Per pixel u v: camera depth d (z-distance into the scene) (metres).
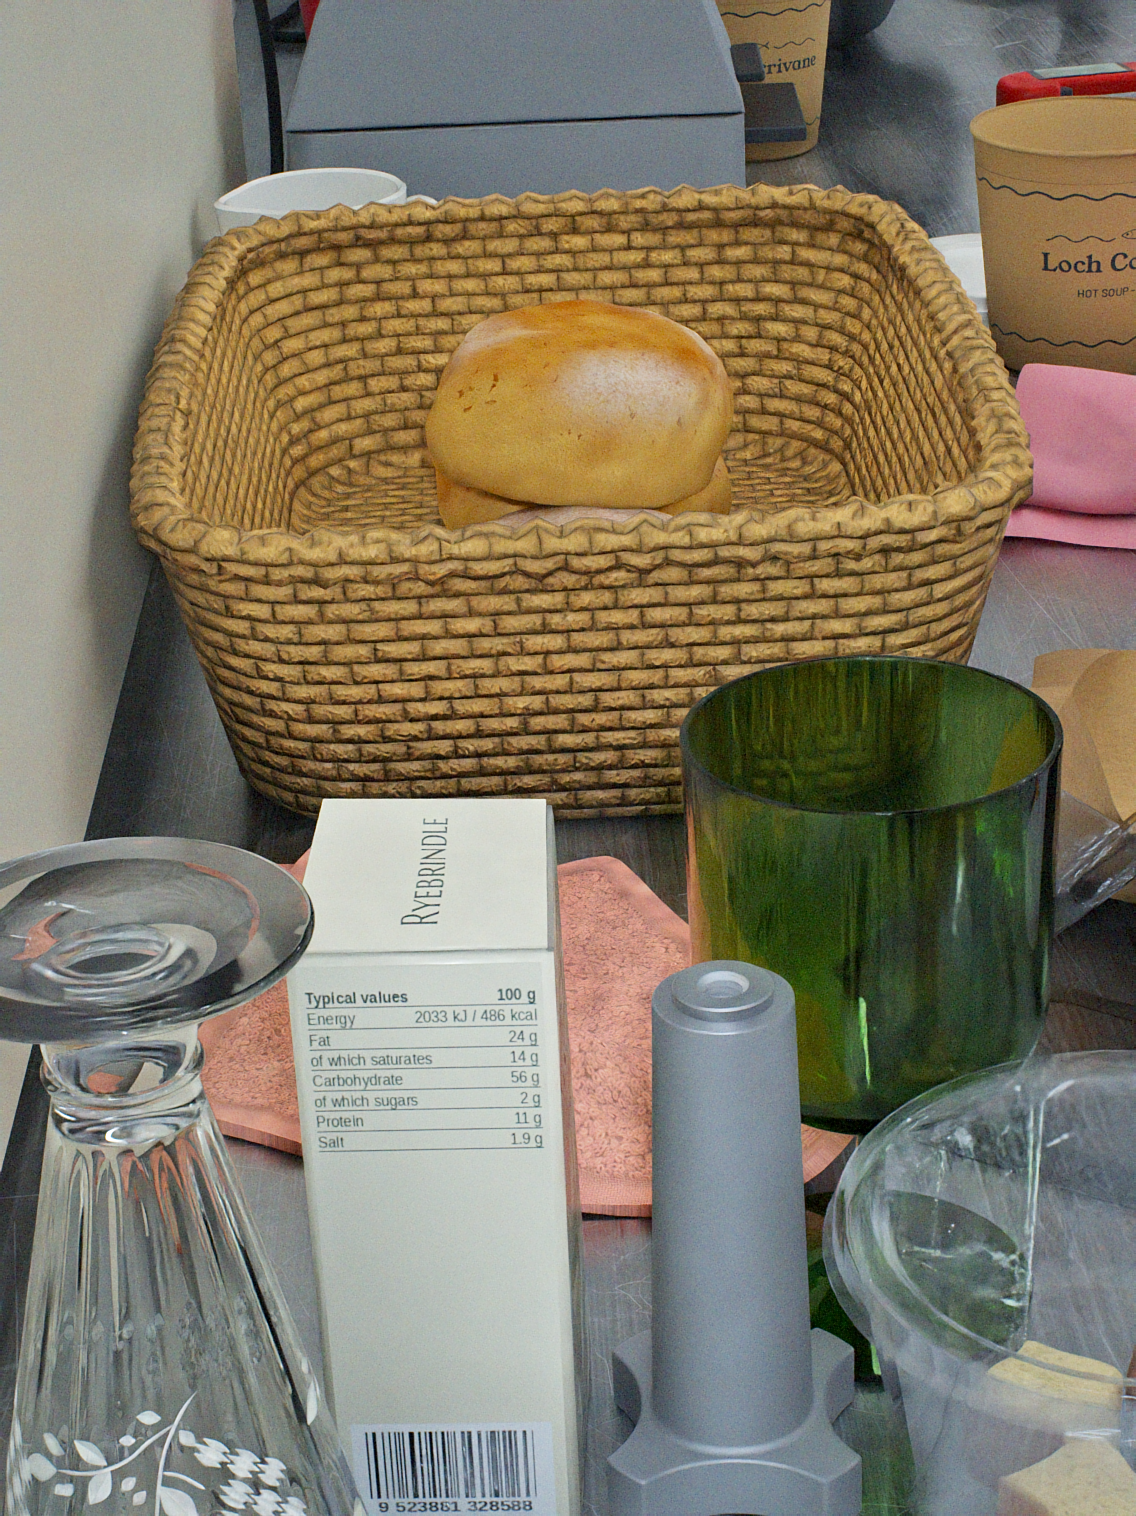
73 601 0.861
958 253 1.438
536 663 0.874
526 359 0.983
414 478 1.176
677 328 1.024
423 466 1.184
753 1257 0.601
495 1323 0.594
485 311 1.177
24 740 0.766
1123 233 1.235
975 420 0.922
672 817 0.915
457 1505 0.614
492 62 1.360
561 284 1.176
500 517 1.003
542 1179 0.580
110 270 0.979
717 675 0.879
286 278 1.160
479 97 1.367
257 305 1.146
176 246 1.177
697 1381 0.614
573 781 0.900
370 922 0.569
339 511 1.146
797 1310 0.614
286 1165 0.750
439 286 1.175
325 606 0.859
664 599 0.863
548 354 0.986
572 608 0.863
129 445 1.003
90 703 0.883
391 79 1.364
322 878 0.586
